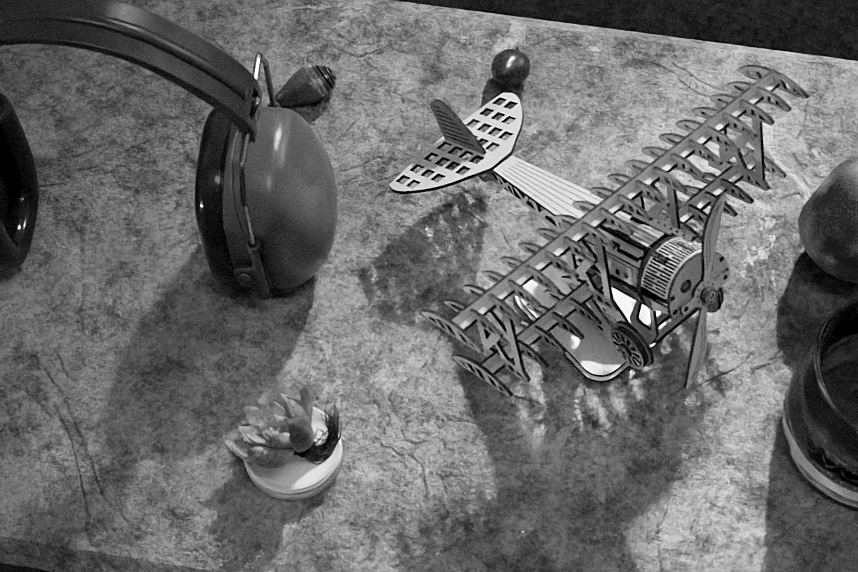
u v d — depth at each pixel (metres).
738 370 0.973
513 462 0.950
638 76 1.055
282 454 0.904
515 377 0.970
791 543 0.932
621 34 1.074
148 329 0.982
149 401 0.963
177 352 0.976
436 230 1.008
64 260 1.000
